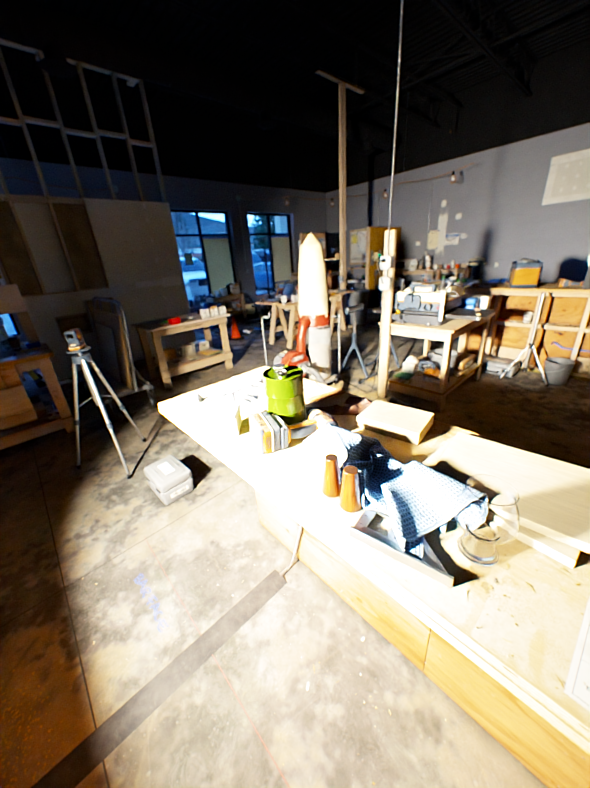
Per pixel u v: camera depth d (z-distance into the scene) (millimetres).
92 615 1395
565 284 3269
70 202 4139
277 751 969
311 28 4447
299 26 4409
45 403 3772
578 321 3255
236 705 1076
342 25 4436
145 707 1082
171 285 5291
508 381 3388
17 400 2649
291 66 5340
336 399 1150
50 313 4268
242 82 4445
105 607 1424
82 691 1144
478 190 6985
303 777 917
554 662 393
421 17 4428
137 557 1659
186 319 4030
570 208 6014
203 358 4162
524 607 454
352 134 6219
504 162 6510
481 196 6980
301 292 3197
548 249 6435
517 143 6273
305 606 1364
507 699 868
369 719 1020
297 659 1187
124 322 2918
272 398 919
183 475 2030
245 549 1656
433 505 611
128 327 4989
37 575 1602
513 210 6649
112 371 3529
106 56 3422
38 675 1200
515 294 3467
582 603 453
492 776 893
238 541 1707
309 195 9478
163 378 3829
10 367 2595
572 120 5642
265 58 5030
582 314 3215
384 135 6788
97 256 4493
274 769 935
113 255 4609
